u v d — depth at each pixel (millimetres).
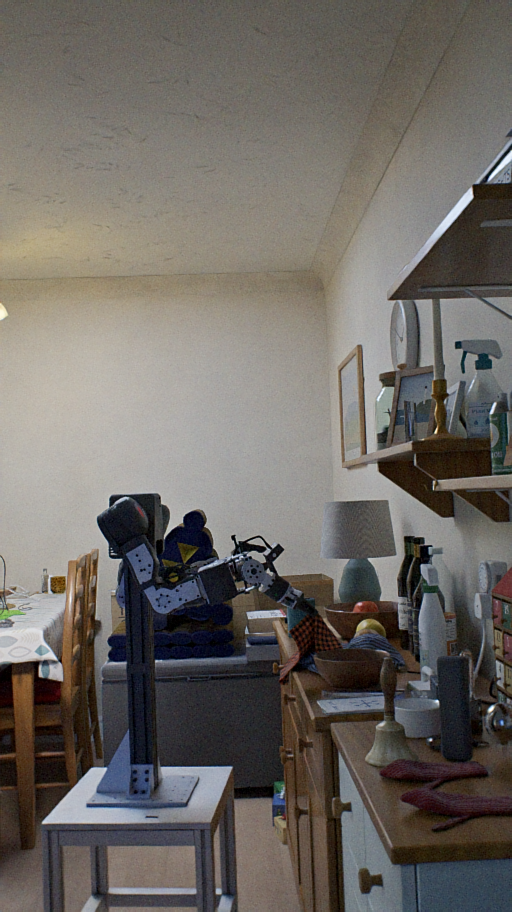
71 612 3658
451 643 2160
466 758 1434
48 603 4197
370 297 3535
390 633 2650
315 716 1776
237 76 2592
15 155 3114
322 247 4400
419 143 2623
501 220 1245
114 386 4901
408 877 1118
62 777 4173
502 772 1383
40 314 4906
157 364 4913
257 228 4071
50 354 4898
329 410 4931
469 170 2131
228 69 2548
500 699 1689
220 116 2860
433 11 2243
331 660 2134
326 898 1823
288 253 4513
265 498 4900
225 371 4923
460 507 2322
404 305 2756
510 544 1930
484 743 1544
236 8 2231
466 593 2295
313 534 4900
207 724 3788
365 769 1424
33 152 3093
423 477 2384
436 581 2057
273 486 4904
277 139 3062
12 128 2890
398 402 2269
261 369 4929
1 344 4893
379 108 2828
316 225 4060
